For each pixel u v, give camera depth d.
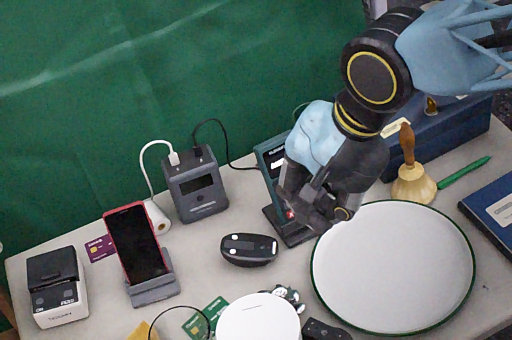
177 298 1.128
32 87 1.254
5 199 1.419
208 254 1.172
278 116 1.473
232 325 0.895
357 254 1.061
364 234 1.083
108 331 1.124
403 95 0.576
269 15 1.306
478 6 0.530
